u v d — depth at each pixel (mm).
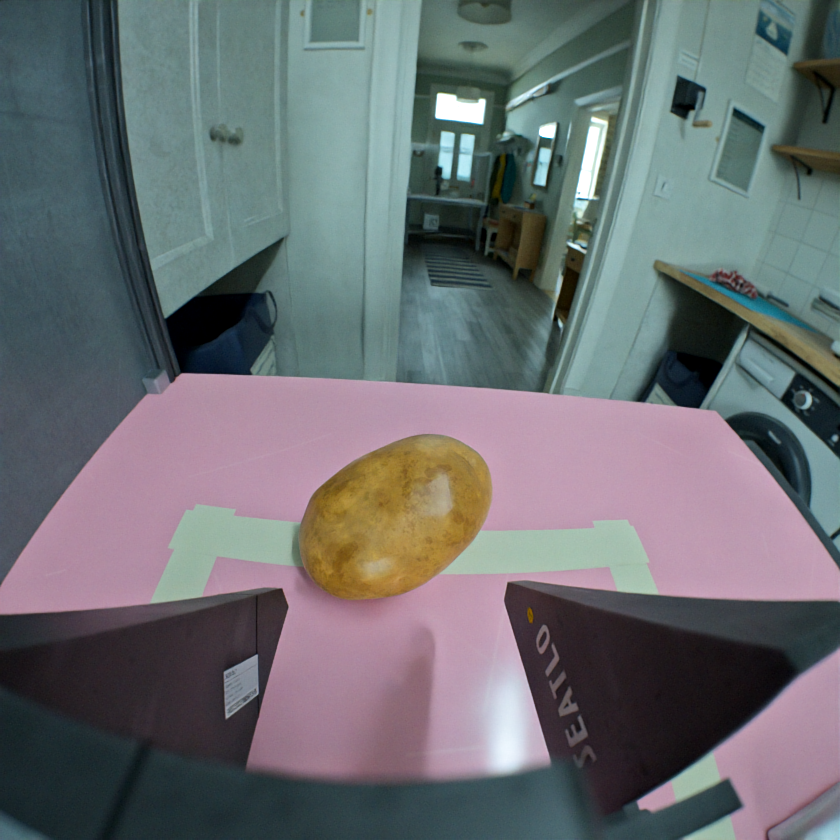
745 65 656
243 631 74
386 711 127
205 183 528
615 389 1611
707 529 213
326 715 123
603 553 198
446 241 5622
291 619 156
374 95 835
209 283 615
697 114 755
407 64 883
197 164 494
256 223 801
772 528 212
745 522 217
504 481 242
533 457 264
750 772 88
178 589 157
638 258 1211
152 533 180
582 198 5463
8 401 140
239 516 200
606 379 1595
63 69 109
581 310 1412
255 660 77
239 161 651
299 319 1345
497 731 121
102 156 169
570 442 281
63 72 110
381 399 307
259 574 172
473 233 5250
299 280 1242
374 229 1127
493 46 3121
